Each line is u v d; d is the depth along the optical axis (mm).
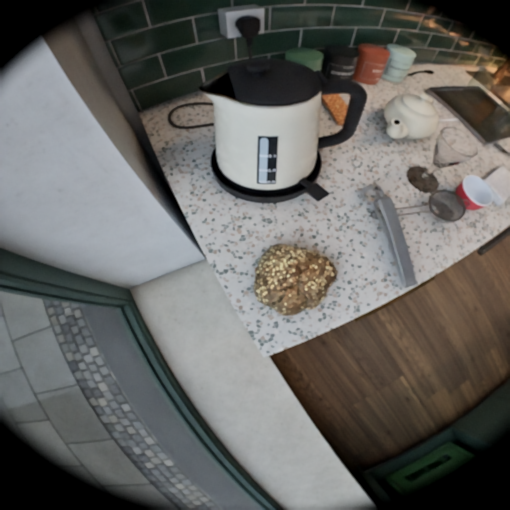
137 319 797
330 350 1233
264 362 789
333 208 459
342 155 496
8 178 232
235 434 704
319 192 423
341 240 441
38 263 432
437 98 567
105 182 341
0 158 200
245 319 401
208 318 832
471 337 1228
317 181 476
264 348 388
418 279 420
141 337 766
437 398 1120
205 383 764
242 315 403
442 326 1257
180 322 826
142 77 444
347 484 615
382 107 549
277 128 301
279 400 747
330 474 638
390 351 1224
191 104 538
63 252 456
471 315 1270
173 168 484
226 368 781
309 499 593
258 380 770
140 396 749
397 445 1032
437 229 450
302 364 1211
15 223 308
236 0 321
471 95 603
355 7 388
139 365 791
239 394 753
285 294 379
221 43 430
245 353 798
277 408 738
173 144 503
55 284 461
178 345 802
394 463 899
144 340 763
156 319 827
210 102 544
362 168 487
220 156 404
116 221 451
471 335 1232
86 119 226
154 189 492
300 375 1193
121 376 768
